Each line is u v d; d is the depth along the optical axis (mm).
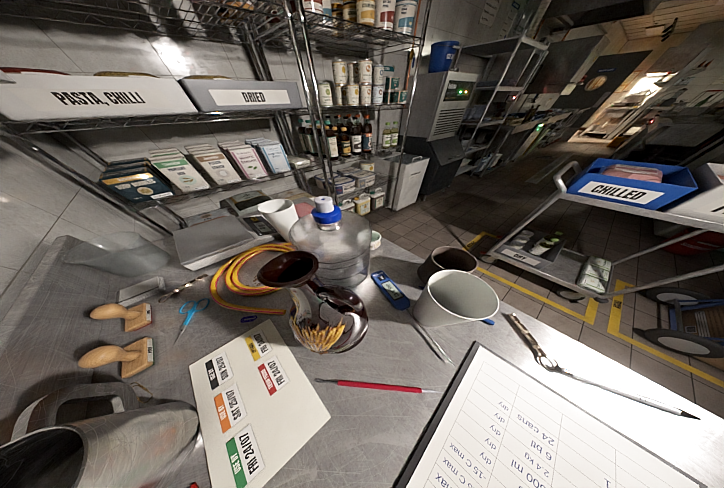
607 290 1016
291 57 1030
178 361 269
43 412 158
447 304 298
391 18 839
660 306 1114
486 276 1334
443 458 188
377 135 1805
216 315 327
